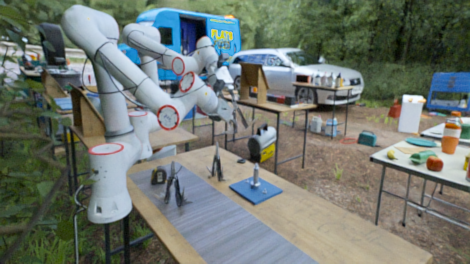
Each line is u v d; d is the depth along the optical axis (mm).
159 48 1347
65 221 1098
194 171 1379
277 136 3138
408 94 8377
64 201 2636
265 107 3191
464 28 8851
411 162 1830
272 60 9821
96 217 953
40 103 6081
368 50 10760
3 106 480
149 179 1278
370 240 926
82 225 2294
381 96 8660
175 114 913
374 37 10228
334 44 11746
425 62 9821
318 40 11835
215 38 11242
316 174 3464
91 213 961
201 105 1063
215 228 940
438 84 7532
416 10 9573
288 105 3243
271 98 3447
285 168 3598
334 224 999
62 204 2616
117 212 972
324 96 7001
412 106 5555
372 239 932
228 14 47813
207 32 10949
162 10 9736
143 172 1349
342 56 10818
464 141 2371
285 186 1262
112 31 1037
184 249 840
